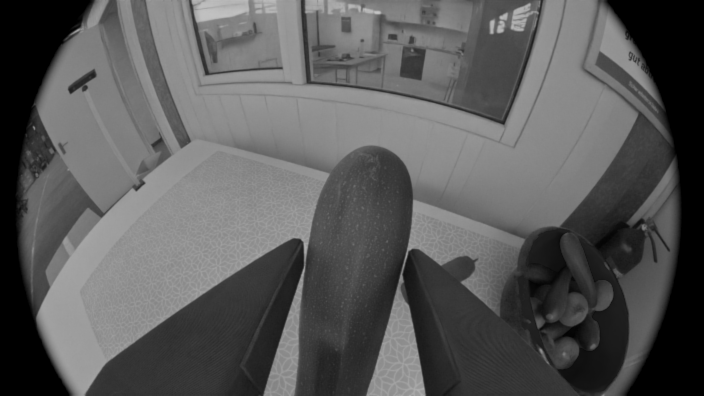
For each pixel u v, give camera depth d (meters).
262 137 0.922
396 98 0.564
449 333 0.051
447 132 0.564
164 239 0.484
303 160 0.910
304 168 0.694
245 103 0.807
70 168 1.020
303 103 0.702
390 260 0.085
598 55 0.185
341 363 0.075
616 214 0.374
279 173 0.676
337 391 0.072
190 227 0.517
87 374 0.172
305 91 0.666
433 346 0.054
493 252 0.471
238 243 0.488
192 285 0.403
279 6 0.472
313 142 0.819
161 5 0.489
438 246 0.488
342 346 0.076
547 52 0.280
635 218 0.327
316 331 0.079
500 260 0.454
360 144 0.734
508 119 0.456
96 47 0.750
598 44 0.167
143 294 0.366
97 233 0.476
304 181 0.647
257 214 0.552
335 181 0.093
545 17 0.224
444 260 0.462
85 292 0.321
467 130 0.534
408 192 0.096
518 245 0.483
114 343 0.263
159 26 0.597
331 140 0.768
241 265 0.448
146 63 0.821
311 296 0.085
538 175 0.498
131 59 0.832
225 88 0.789
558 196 0.497
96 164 1.328
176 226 0.517
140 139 1.762
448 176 0.667
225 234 0.505
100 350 0.235
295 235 0.508
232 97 0.801
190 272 0.424
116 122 1.395
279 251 0.086
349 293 0.079
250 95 0.764
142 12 0.519
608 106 0.246
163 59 0.761
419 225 0.533
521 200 0.584
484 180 0.610
